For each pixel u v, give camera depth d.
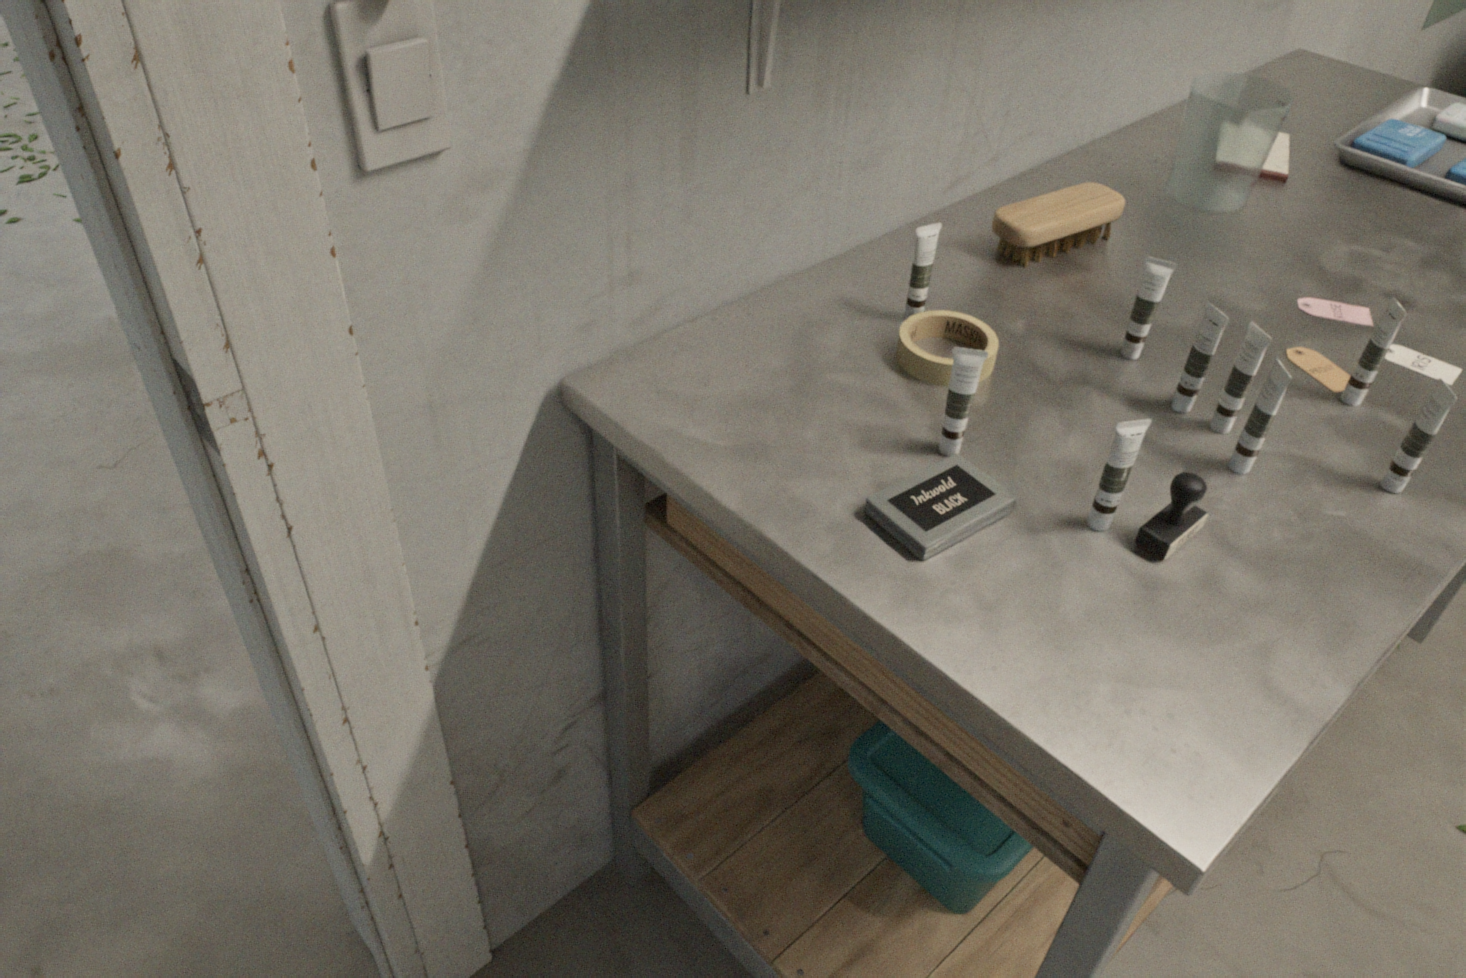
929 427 0.975
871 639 0.808
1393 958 1.556
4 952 1.478
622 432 0.959
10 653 1.863
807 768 1.520
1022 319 1.121
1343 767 1.802
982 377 1.031
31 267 2.809
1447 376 1.072
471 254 0.882
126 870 1.574
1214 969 1.532
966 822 1.284
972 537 0.868
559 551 1.158
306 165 0.736
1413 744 1.844
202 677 1.842
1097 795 0.694
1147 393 1.030
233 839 1.619
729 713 1.641
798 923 1.349
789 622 1.032
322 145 0.749
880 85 1.129
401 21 0.733
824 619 0.979
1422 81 2.413
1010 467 0.937
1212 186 1.374
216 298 0.742
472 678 1.167
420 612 1.058
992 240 1.248
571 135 0.890
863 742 1.358
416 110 0.769
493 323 0.935
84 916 1.520
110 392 2.425
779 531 0.864
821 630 0.991
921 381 1.029
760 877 1.393
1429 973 1.541
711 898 1.373
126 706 1.790
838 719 1.587
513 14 0.798
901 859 1.394
